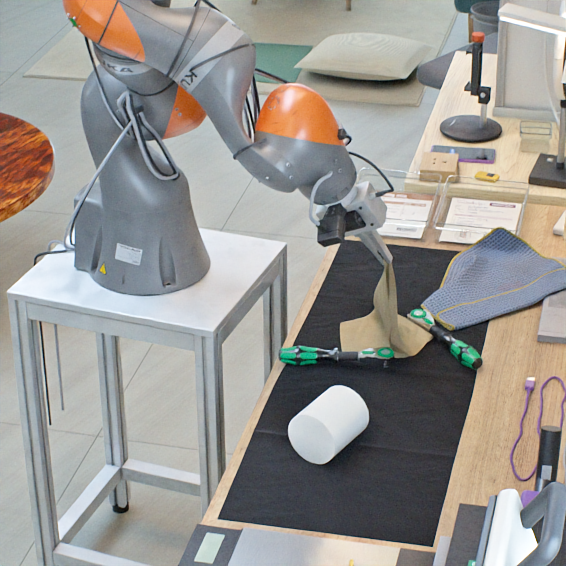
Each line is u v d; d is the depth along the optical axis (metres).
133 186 2.919
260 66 6.212
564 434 2.590
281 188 2.535
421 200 3.386
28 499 3.685
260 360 4.242
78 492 3.711
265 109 2.531
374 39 6.100
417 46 6.134
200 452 3.003
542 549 1.581
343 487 2.466
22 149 4.308
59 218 5.032
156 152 2.993
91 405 4.050
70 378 4.168
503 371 2.770
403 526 2.374
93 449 3.871
